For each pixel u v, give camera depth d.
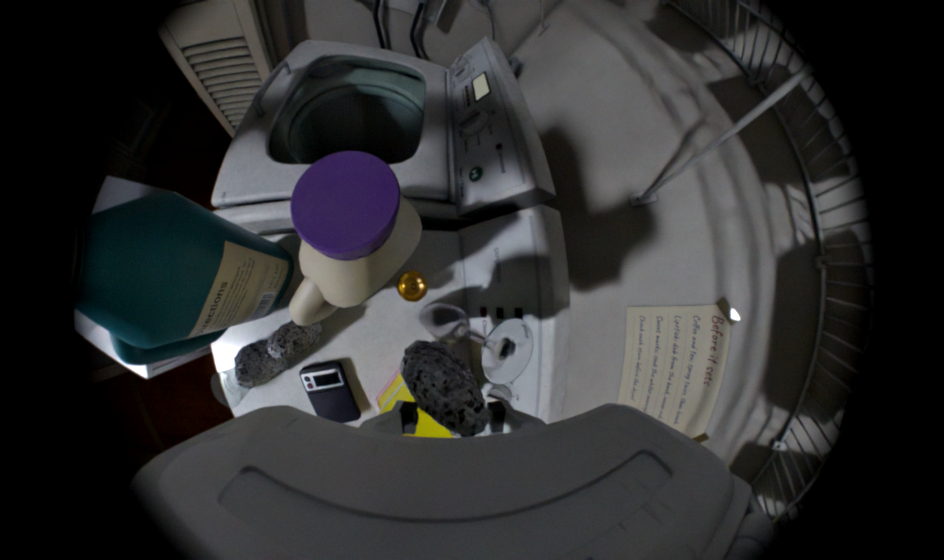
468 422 0.074
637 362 0.217
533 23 0.206
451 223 0.390
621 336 0.254
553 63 0.246
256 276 0.105
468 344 0.345
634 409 0.052
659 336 0.186
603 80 0.173
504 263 0.284
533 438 0.052
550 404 0.231
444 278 0.334
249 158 0.120
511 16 0.191
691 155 0.104
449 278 0.339
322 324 0.214
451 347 0.332
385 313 0.273
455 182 0.350
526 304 0.261
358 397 0.229
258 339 0.146
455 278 0.346
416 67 0.292
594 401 0.287
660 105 0.111
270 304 0.149
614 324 0.269
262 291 0.122
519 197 0.273
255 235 0.110
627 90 0.145
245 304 0.097
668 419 0.137
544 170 0.251
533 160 0.237
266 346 0.142
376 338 0.261
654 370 0.185
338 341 0.226
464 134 0.326
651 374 0.188
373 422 0.063
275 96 0.116
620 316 0.258
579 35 0.147
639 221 0.213
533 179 0.236
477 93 0.290
